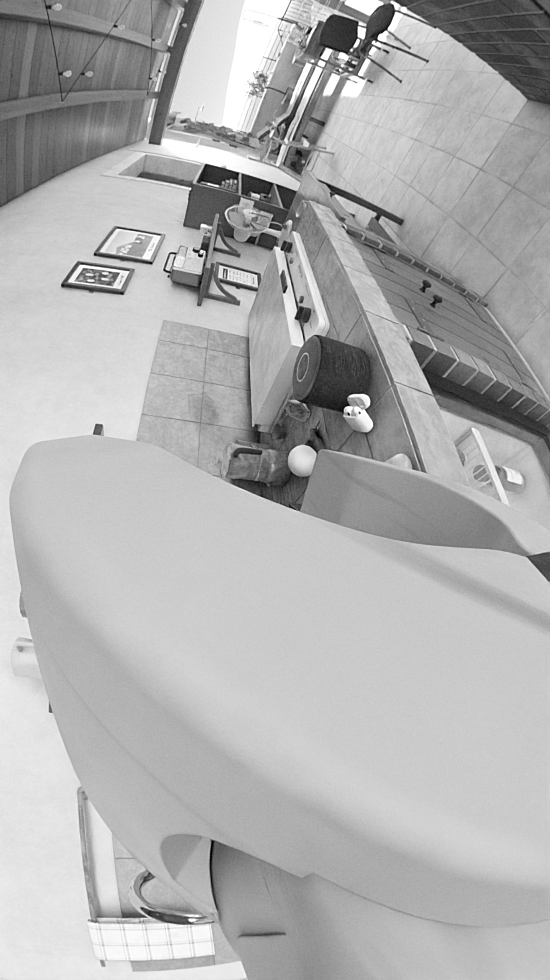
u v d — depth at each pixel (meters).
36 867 0.414
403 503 0.084
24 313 1.098
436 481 0.076
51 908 0.368
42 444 0.060
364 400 0.511
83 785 0.053
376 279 0.836
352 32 1.366
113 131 2.293
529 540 0.052
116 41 1.290
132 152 2.636
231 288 1.634
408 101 1.633
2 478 0.808
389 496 0.087
